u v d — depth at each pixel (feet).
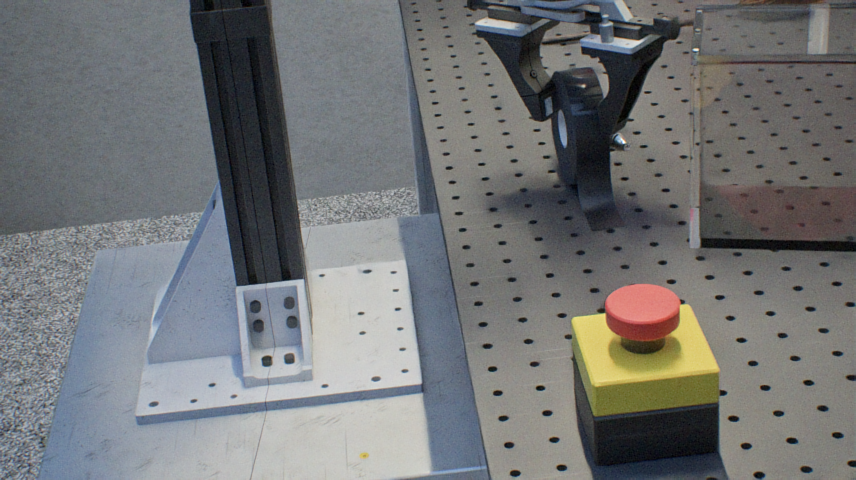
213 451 3.992
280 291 4.236
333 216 8.542
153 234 8.529
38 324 7.728
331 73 8.412
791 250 3.189
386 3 8.250
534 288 3.136
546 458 2.614
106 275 4.917
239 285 4.246
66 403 4.258
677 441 2.567
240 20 3.869
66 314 7.797
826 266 3.137
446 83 4.178
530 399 2.777
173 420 4.131
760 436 2.619
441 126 3.920
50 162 8.494
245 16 3.865
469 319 3.048
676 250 3.230
